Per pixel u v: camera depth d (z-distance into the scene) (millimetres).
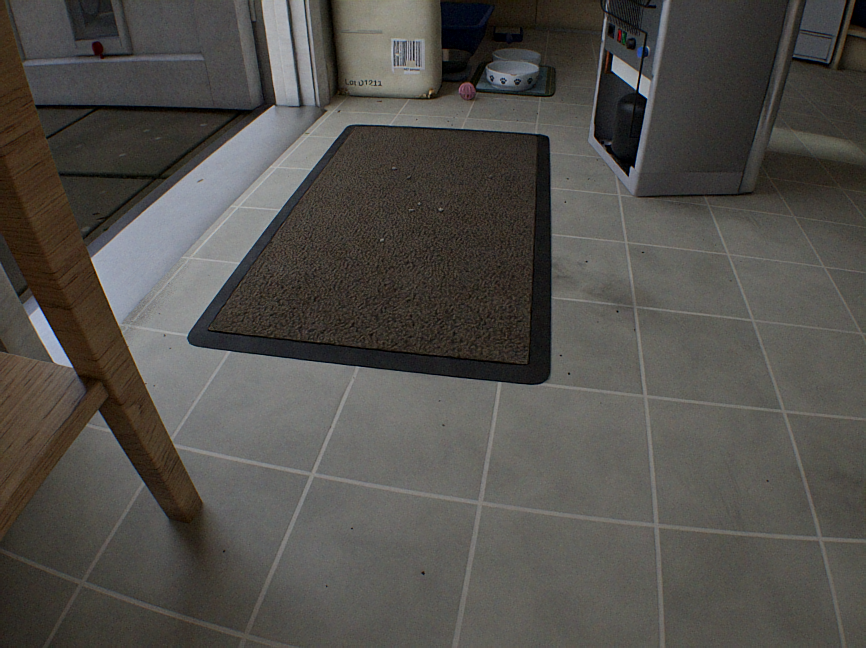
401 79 1274
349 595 408
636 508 464
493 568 426
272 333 639
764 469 489
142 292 710
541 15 1917
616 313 673
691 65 773
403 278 722
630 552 432
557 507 468
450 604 403
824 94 1465
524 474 496
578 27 1917
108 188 970
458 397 570
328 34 1258
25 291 719
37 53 1290
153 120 1251
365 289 704
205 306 689
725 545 431
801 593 391
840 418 531
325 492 482
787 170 1016
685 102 810
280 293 699
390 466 504
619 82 1022
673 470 494
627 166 962
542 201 888
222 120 1224
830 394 559
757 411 545
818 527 436
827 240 811
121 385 352
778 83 797
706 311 674
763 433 522
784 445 509
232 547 438
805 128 1216
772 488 472
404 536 449
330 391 577
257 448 519
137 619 384
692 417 542
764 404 552
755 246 794
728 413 545
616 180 959
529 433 533
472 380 589
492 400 566
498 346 620
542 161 1009
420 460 509
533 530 452
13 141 243
